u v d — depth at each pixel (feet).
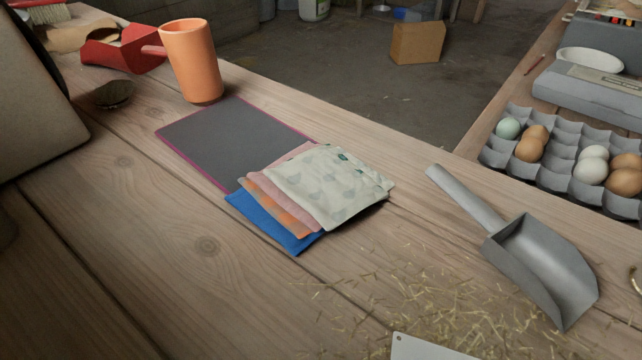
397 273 1.224
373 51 9.566
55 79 1.607
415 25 8.487
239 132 1.824
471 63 9.040
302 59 9.150
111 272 1.217
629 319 1.105
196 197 1.490
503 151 2.111
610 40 2.899
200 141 1.764
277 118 1.951
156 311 1.113
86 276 1.207
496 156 2.018
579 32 2.997
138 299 1.143
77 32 2.795
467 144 2.207
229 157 1.670
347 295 1.157
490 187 1.549
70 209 1.434
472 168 1.644
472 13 11.188
